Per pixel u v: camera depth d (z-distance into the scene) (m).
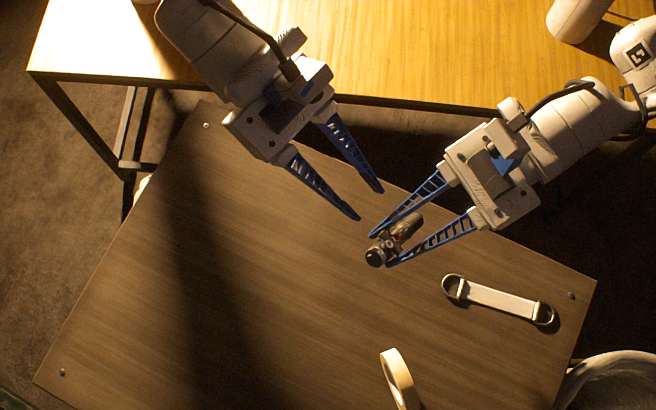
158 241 0.773
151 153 1.674
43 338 1.501
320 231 0.781
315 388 0.717
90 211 1.616
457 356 0.732
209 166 0.808
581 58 1.069
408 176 1.664
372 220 0.787
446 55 1.063
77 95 1.731
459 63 1.058
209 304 0.748
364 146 1.691
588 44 1.080
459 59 1.061
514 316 0.749
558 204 1.506
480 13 1.095
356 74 1.047
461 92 1.039
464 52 1.066
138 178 1.649
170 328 0.737
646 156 1.699
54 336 1.504
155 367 0.721
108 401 0.706
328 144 1.691
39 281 1.550
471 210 0.610
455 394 0.717
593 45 1.079
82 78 1.059
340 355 0.731
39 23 1.814
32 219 1.605
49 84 1.097
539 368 0.728
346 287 0.758
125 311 0.743
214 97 1.734
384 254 0.640
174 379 0.717
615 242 1.612
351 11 1.090
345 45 1.066
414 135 1.705
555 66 1.062
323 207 0.792
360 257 0.771
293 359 0.728
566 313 0.751
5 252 1.573
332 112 0.593
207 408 0.707
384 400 0.714
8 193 1.628
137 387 0.713
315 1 1.096
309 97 0.460
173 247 0.771
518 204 0.589
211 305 0.747
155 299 0.748
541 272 0.768
